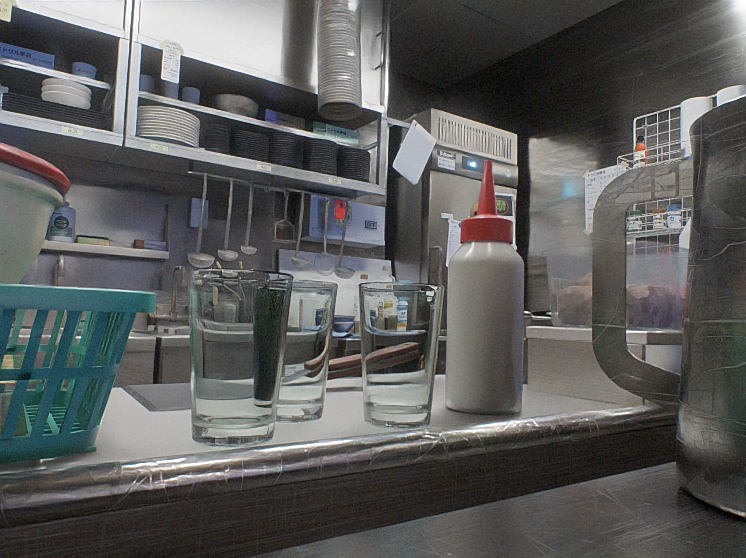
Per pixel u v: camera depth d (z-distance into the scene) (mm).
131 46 1823
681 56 2309
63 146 1913
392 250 2826
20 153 251
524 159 2986
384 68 2411
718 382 224
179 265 2235
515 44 2994
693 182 261
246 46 2051
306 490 254
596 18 2668
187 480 225
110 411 368
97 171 2079
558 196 2782
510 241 428
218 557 230
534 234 2893
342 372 515
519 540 185
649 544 185
